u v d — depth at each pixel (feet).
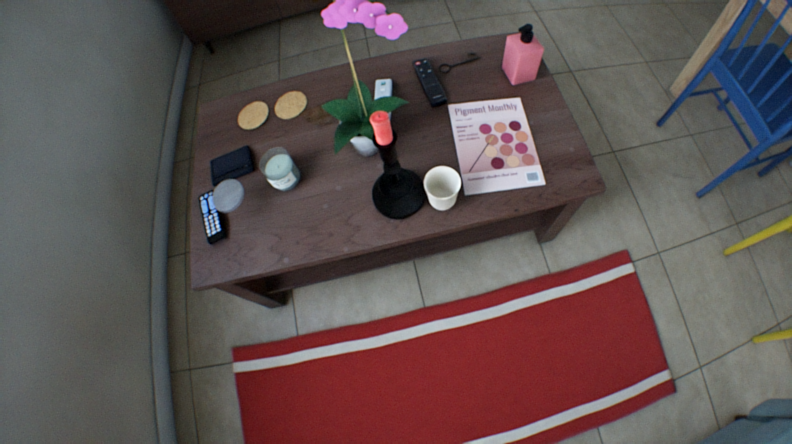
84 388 2.427
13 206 2.107
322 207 2.933
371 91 3.396
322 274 3.745
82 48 3.099
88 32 3.195
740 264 4.181
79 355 2.491
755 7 6.490
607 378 3.695
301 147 3.161
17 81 2.215
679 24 6.021
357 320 4.004
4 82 2.072
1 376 1.675
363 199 2.958
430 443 3.466
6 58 2.084
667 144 4.909
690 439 3.378
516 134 3.175
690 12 6.204
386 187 2.741
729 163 4.796
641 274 4.172
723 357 3.726
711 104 5.240
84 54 3.133
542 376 3.732
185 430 3.435
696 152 4.863
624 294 4.055
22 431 1.691
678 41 5.817
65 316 2.454
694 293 4.056
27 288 2.114
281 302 3.975
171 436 3.322
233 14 5.054
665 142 4.922
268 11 5.234
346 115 2.796
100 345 2.786
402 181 2.749
